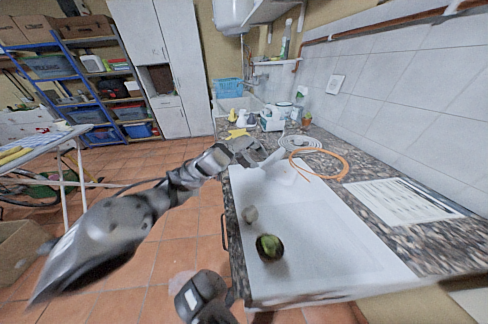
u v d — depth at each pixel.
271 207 0.400
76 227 0.132
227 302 0.806
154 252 1.099
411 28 0.402
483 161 0.319
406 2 0.404
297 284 0.260
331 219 0.357
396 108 0.459
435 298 0.437
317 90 0.795
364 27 0.492
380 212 0.361
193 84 2.182
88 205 1.560
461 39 0.326
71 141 2.642
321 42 0.721
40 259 1.126
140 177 1.900
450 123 0.357
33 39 1.778
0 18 1.645
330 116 0.729
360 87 0.562
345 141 0.664
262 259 0.280
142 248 1.132
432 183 0.403
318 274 0.269
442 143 0.375
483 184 0.323
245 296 0.253
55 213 1.505
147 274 0.984
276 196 0.430
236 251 0.314
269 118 0.831
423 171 0.418
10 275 0.989
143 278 0.966
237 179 0.508
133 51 1.874
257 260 0.296
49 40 1.796
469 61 0.319
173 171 0.297
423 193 0.397
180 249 1.102
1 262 0.951
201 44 2.231
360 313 0.715
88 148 2.816
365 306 0.691
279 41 1.150
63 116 2.349
